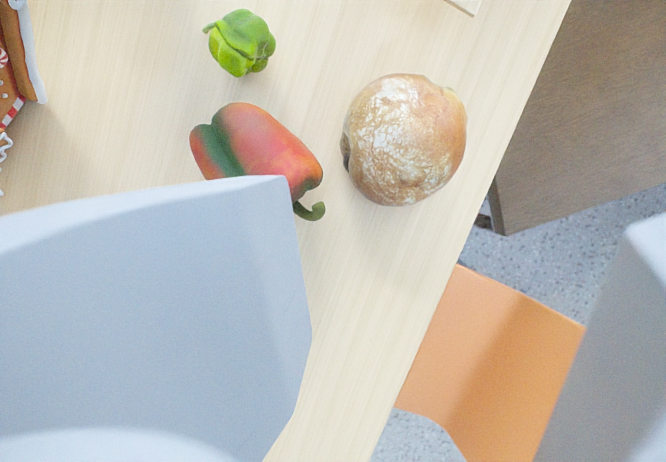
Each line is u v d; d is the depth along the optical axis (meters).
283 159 0.202
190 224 0.055
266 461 0.337
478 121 0.285
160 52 0.244
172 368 0.057
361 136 0.231
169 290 0.054
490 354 0.665
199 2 0.240
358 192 0.286
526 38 0.274
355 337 0.317
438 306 0.651
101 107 0.247
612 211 1.121
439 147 0.224
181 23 0.241
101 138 0.252
